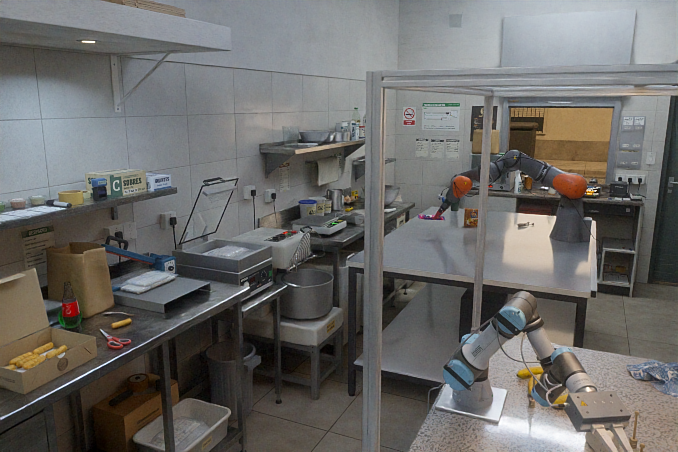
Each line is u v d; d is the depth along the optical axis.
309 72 4.284
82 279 2.207
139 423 2.580
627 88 1.898
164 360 2.183
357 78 5.142
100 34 1.847
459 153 6.029
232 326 3.654
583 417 1.287
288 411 3.196
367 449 1.156
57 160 2.346
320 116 4.545
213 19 3.179
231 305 2.571
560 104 5.486
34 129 2.237
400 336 3.673
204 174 3.247
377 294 1.072
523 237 3.748
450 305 4.238
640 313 4.700
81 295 2.219
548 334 3.709
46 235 2.327
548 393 1.402
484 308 3.463
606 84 0.841
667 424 1.646
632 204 4.900
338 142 4.326
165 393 2.211
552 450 1.521
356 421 3.097
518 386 1.865
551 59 5.397
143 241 2.846
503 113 5.721
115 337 2.031
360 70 5.189
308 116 4.356
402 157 6.313
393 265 3.095
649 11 5.039
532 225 4.118
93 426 2.655
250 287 2.896
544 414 1.698
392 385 3.493
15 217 1.961
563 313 4.081
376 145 1.013
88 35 1.875
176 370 3.076
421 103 6.100
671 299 5.037
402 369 3.217
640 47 5.122
